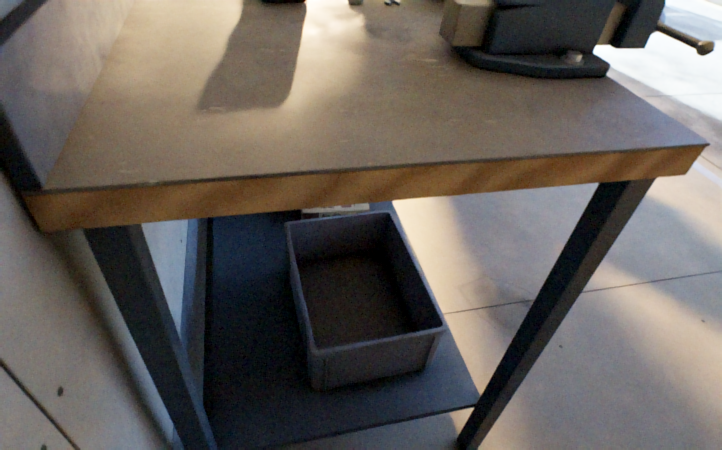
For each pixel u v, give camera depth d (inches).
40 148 13.65
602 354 52.27
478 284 59.14
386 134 17.76
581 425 45.53
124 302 18.27
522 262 62.93
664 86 117.86
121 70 20.37
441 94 20.98
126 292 17.91
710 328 56.55
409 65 23.37
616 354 52.43
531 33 23.12
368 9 30.43
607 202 22.04
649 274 63.11
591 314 56.74
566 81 23.46
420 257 62.11
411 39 26.47
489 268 61.53
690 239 69.79
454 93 21.19
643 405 47.77
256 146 16.38
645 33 24.96
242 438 34.98
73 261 17.28
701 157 90.28
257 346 41.32
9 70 12.30
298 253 47.81
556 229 69.05
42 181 13.58
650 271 63.59
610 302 58.53
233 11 27.97
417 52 24.91
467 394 39.36
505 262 62.67
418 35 27.12
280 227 53.82
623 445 44.32
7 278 12.72
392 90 20.89
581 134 19.10
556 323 28.53
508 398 35.43
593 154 18.27
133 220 15.16
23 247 13.73
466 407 38.84
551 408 46.67
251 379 38.80
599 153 18.26
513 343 31.80
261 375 39.17
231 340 41.57
